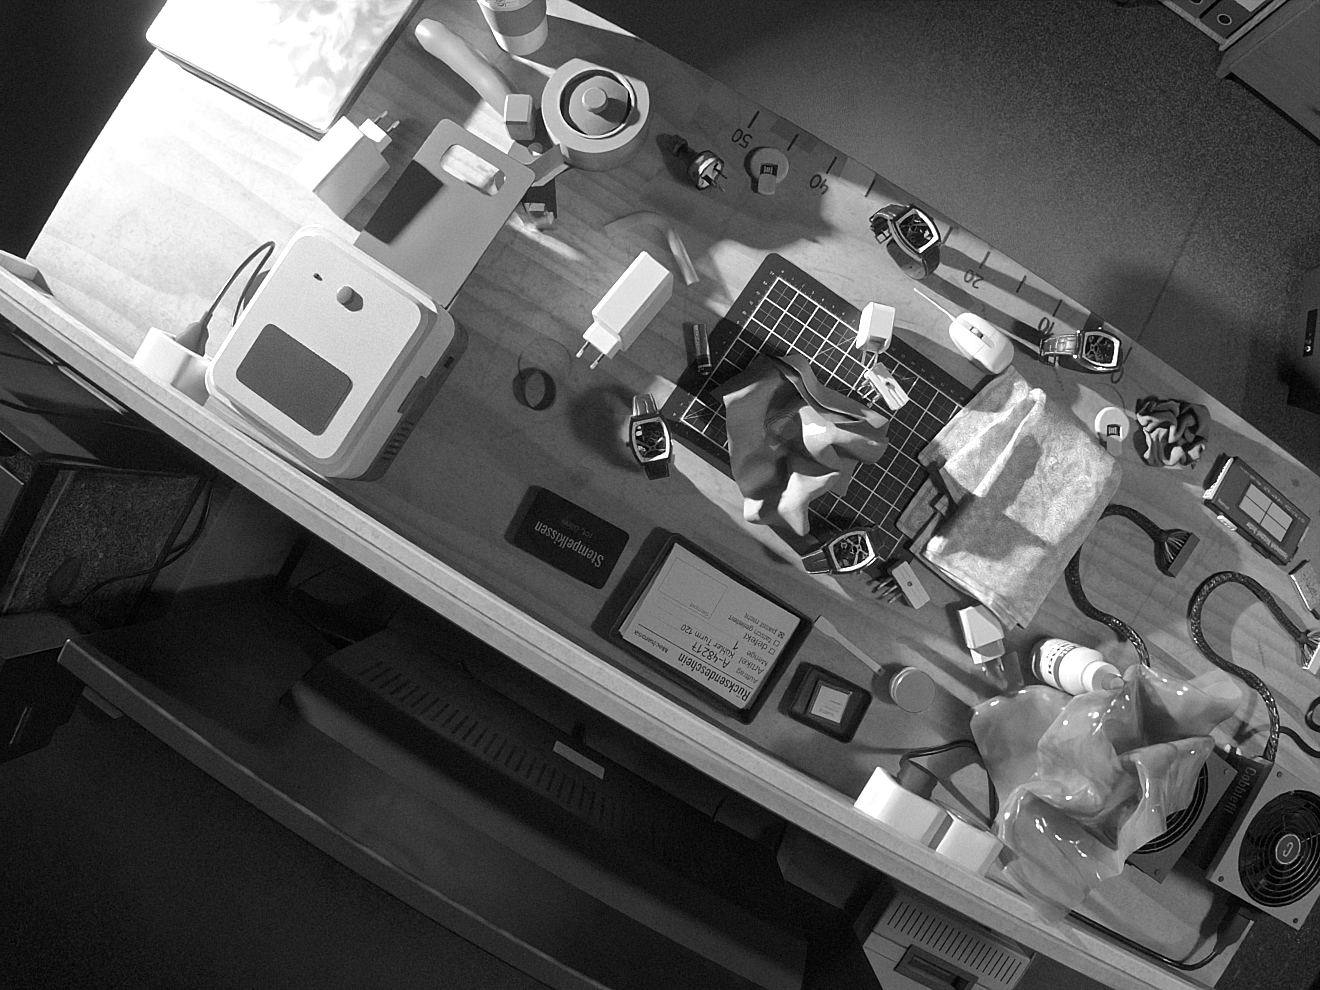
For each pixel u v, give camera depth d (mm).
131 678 662
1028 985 1704
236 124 886
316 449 740
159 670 706
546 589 873
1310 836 795
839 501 880
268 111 872
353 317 745
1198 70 1792
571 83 848
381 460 830
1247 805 799
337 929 1681
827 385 884
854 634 878
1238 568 889
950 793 873
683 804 1113
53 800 1676
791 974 825
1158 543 888
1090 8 1791
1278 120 1792
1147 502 889
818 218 894
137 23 1746
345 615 1233
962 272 895
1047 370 892
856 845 711
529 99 847
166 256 878
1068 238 1767
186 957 1670
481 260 885
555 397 872
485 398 880
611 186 890
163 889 1675
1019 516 853
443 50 853
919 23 1780
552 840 830
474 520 875
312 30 849
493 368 881
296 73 847
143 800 1682
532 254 886
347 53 848
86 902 1669
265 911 1678
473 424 878
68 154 1732
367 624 1167
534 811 849
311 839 648
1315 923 1721
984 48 1781
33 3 1744
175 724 649
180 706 674
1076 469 852
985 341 870
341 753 780
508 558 874
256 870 1682
